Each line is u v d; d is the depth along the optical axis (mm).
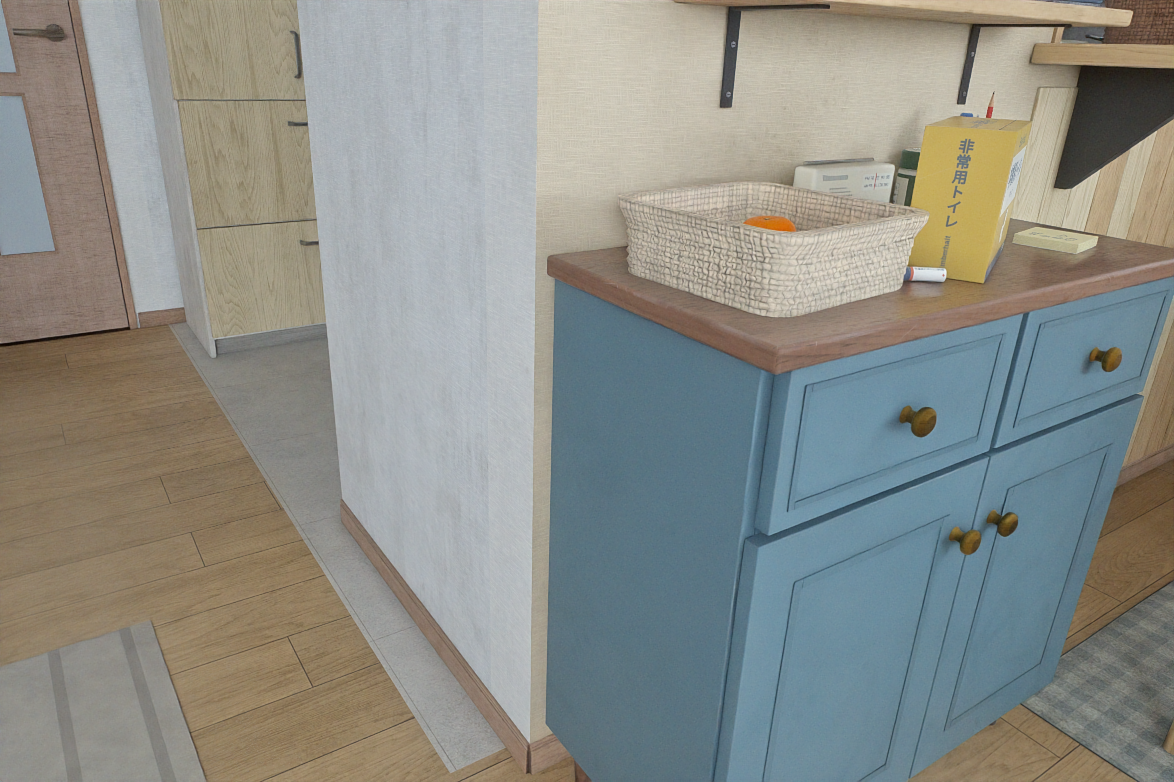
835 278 741
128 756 1227
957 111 1249
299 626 1515
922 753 1101
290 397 2476
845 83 1099
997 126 847
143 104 2787
